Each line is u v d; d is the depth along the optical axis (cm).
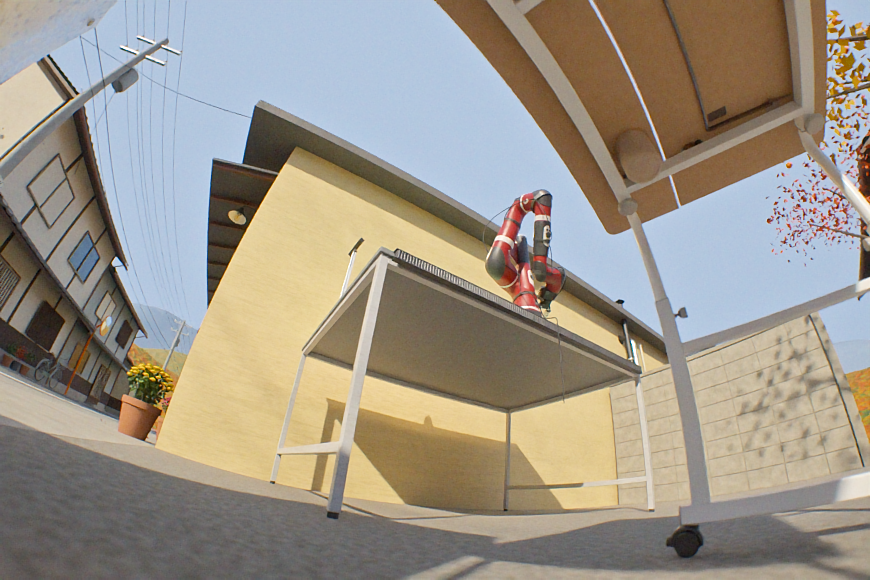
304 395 224.7
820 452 172.6
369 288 144.2
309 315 253.4
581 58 46.3
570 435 350.7
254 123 298.1
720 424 272.8
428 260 348.1
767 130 42.5
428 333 173.5
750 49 35.6
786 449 201.8
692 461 39.4
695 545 32.6
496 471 278.9
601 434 383.0
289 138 312.5
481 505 255.6
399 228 346.1
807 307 34.6
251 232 254.9
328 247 289.6
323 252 284.7
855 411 158.8
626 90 48.9
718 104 45.7
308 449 115.4
